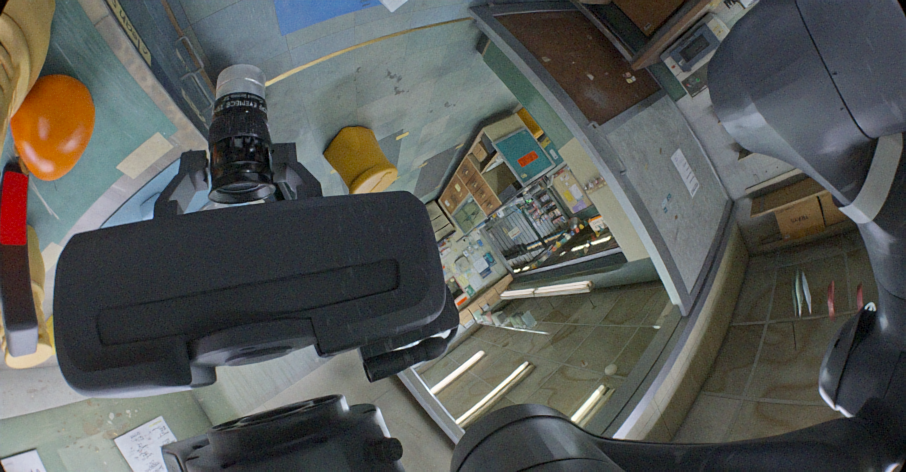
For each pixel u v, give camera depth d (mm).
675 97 1626
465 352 4668
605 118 1280
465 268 5584
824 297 716
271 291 100
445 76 1798
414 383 808
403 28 1153
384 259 131
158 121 164
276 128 1224
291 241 111
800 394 547
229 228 98
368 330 111
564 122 1365
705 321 1245
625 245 1574
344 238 124
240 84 115
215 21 540
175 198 98
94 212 151
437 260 144
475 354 4301
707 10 823
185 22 459
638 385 1021
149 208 212
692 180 1435
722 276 1393
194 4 434
